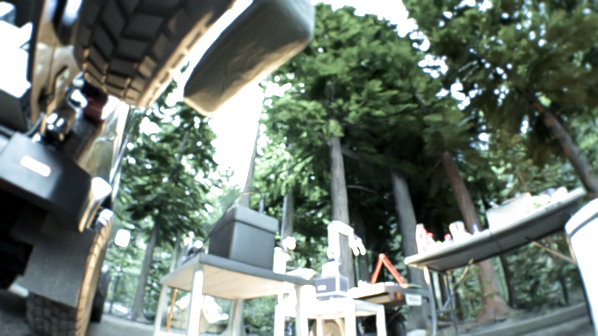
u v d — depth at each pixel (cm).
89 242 76.0
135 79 40.0
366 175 807.5
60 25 30.7
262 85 843.6
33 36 29.3
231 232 79.4
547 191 126.1
